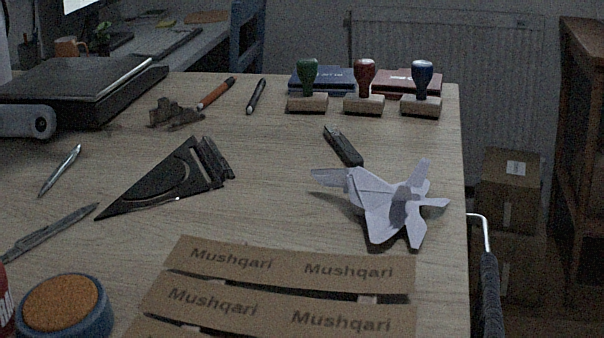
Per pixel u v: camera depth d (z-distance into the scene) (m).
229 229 0.571
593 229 1.842
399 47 2.280
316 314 0.427
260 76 0.998
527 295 1.959
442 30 2.218
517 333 1.859
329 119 0.811
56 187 0.665
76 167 0.712
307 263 0.484
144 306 0.433
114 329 0.445
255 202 0.616
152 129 0.810
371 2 2.325
